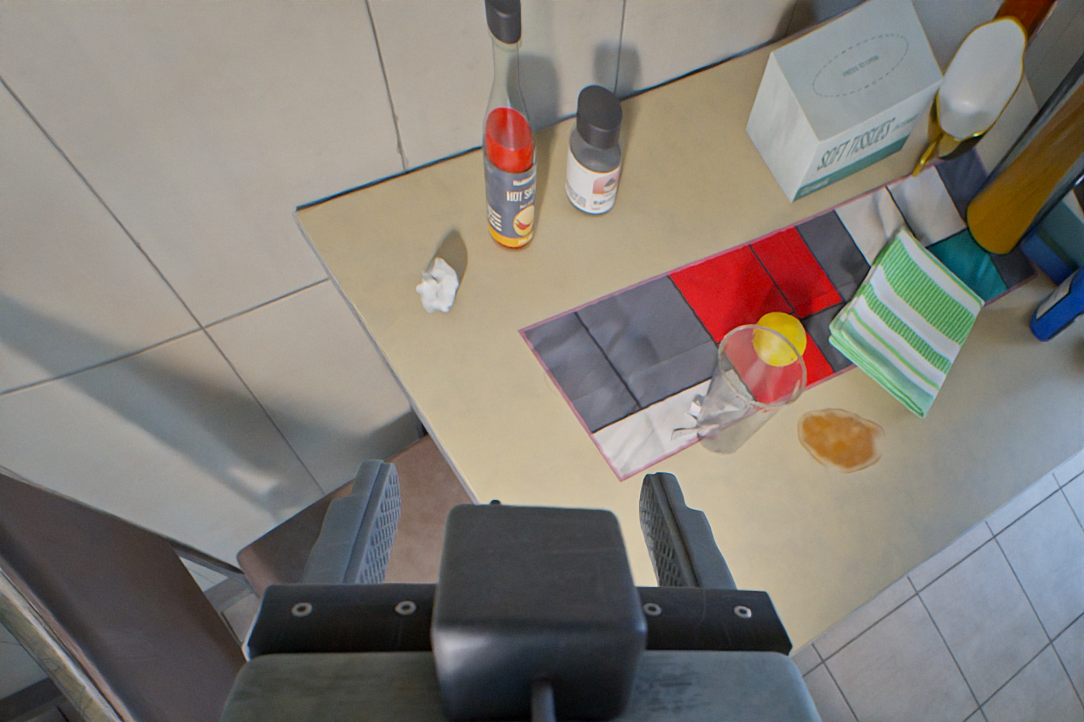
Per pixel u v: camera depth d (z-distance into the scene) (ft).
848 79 2.076
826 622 2.157
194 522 2.893
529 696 0.292
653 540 0.592
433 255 1.894
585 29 1.875
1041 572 5.577
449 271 1.792
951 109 2.392
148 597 1.651
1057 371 2.559
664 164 2.131
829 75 2.056
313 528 2.610
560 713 0.307
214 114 1.546
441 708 0.307
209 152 1.600
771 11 2.223
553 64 1.903
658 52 2.080
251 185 1.710
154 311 1.861
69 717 3.568
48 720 3.540
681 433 2.042
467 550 0.288
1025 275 2.546
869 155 2.294
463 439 1.886
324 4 1.498
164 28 1.400
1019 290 2.535
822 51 2.053
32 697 3.379
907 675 5.087
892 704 5.031
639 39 2.002
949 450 2.361
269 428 2.638
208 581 3.459
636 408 2.032
